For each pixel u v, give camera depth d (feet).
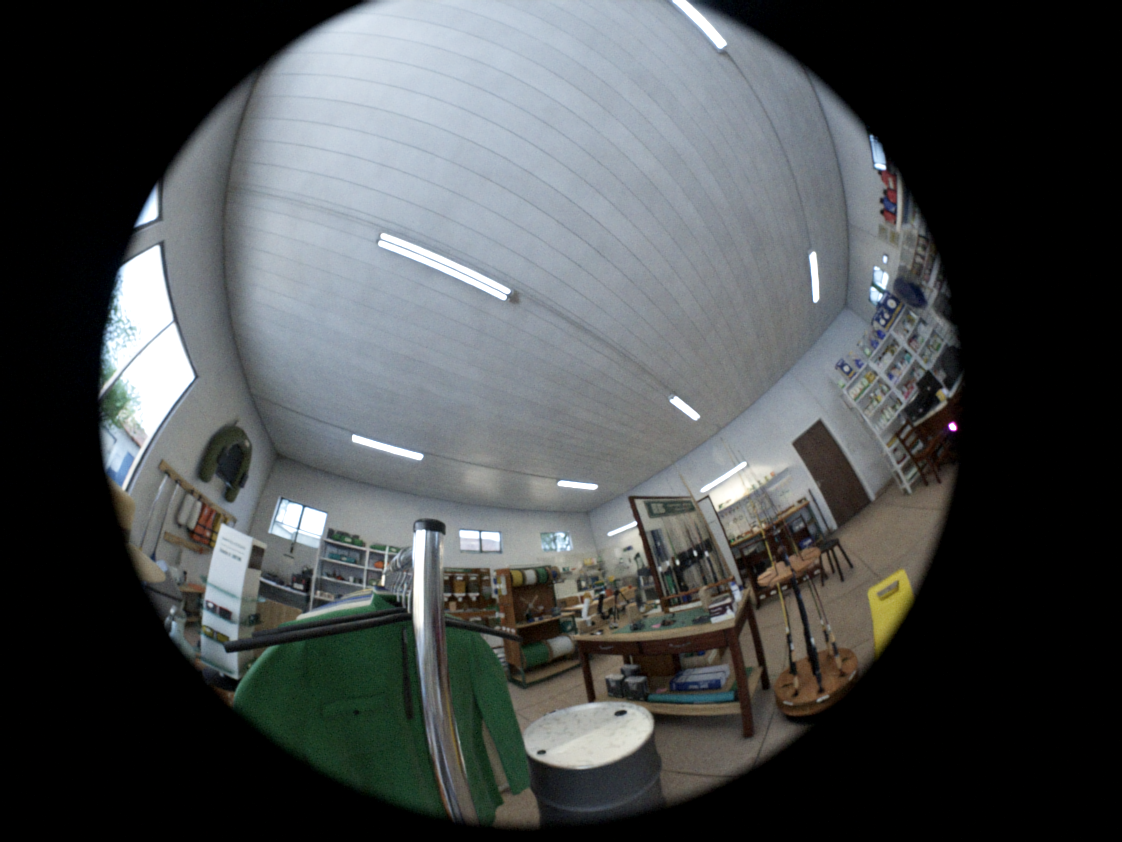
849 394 4.869
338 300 5.202
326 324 5.605
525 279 5.946
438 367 7.690
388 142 2.656
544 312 6.774
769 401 11.830
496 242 5.097
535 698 3.729
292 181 2.332
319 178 2.643
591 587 16.137
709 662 2.526
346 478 12.774
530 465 13.618
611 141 3.275
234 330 4.301
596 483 17.542
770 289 6.323
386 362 7.151
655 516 6.719
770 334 8.223
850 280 4.852
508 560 15.759
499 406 9.531
